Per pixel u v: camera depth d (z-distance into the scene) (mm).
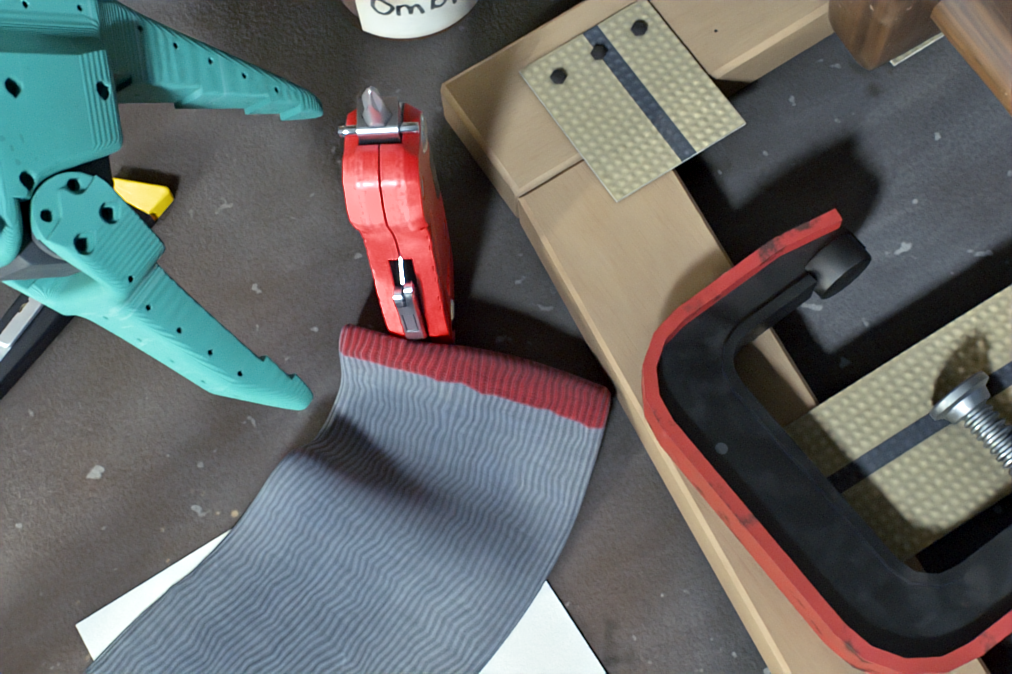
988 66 421
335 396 458
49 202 327
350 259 476
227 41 508
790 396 428
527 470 439
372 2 479
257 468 451
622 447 447
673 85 466
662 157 457
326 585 431
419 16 486
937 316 457
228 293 473
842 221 471
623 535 437
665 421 407
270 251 478
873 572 394
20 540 447
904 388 425
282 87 384
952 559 430
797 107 487
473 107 469
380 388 446
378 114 354
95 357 468
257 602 432
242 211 484
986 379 408
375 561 426
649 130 460
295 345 466
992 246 465
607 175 456
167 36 363
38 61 327
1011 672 418
